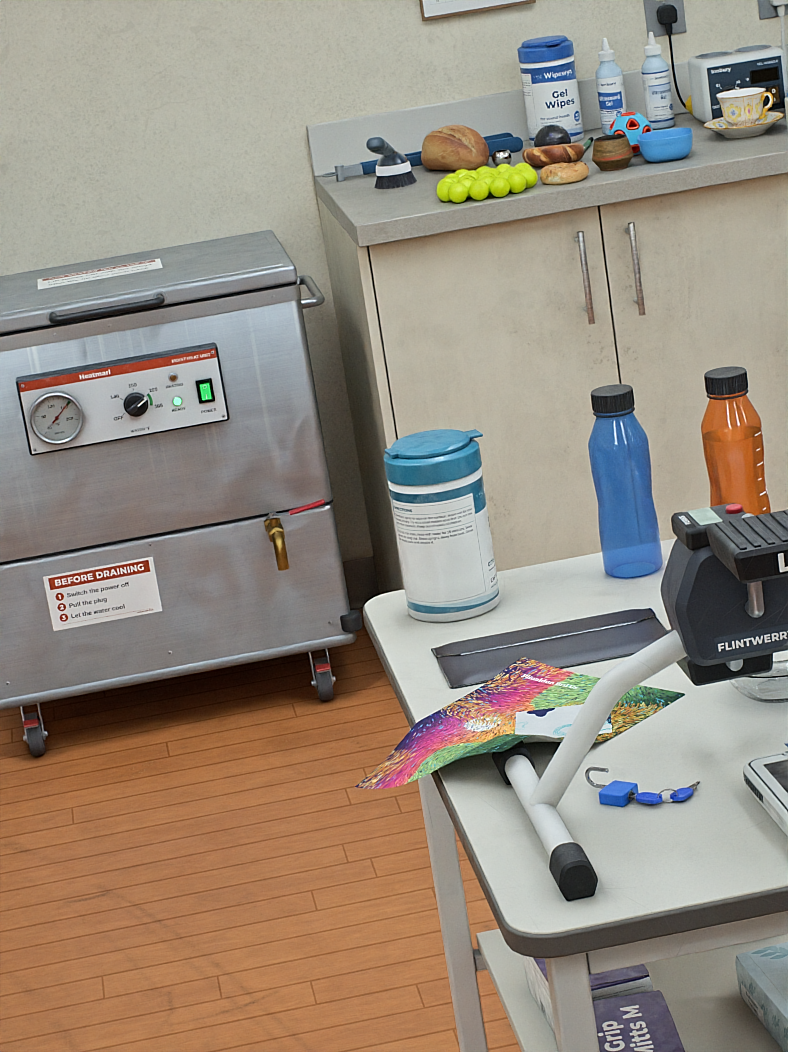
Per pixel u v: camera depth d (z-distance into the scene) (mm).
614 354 4588
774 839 2191
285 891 3989
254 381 4537
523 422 4597
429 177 4777
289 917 3897
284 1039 3528
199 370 4482
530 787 2301
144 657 4650
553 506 4650
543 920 2108
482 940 3064
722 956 2935
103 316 4471
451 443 2812
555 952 2090
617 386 2878
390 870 4006
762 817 2238
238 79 4930
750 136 4682
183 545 4602
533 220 4497
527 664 2668
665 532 4696
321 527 4632
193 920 3937
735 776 2331
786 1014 2683
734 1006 2820
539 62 4867
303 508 4548
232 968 3760
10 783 4600
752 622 2220
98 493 4551
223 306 4490
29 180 4924
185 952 3834
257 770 4485
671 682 2577
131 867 4164
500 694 2613
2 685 4624
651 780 2350
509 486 4627
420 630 2839
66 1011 3706
